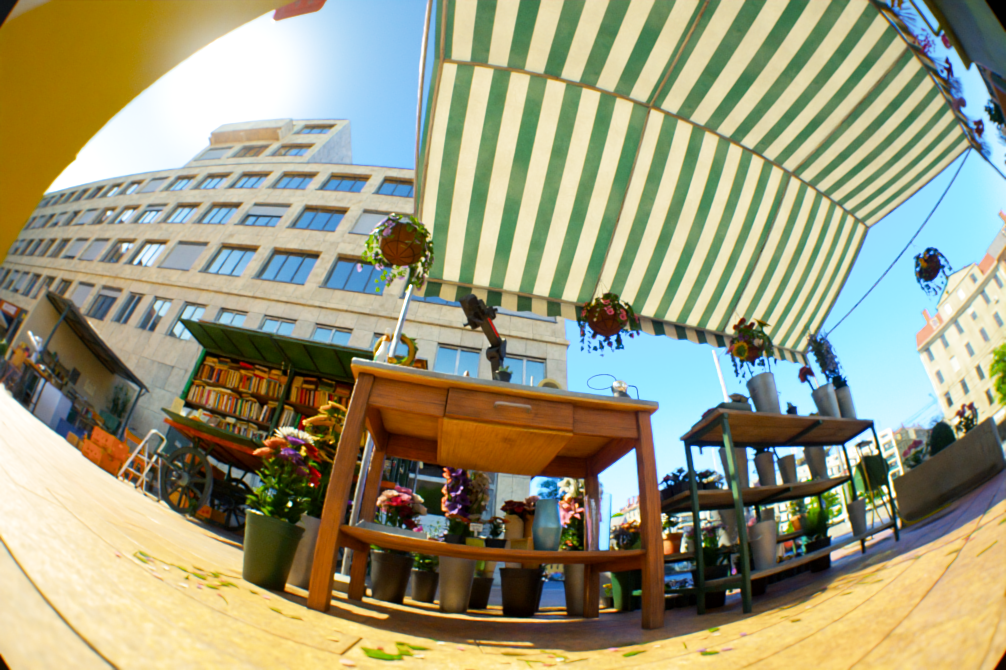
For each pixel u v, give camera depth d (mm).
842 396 1591
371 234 1948
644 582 1009
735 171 2216
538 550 1036
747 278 2753
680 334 2998
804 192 2227
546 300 2939
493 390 1312
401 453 1695
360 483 1824
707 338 3045
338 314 11285
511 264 2754
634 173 2317
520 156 2265
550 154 2253
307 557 1214
